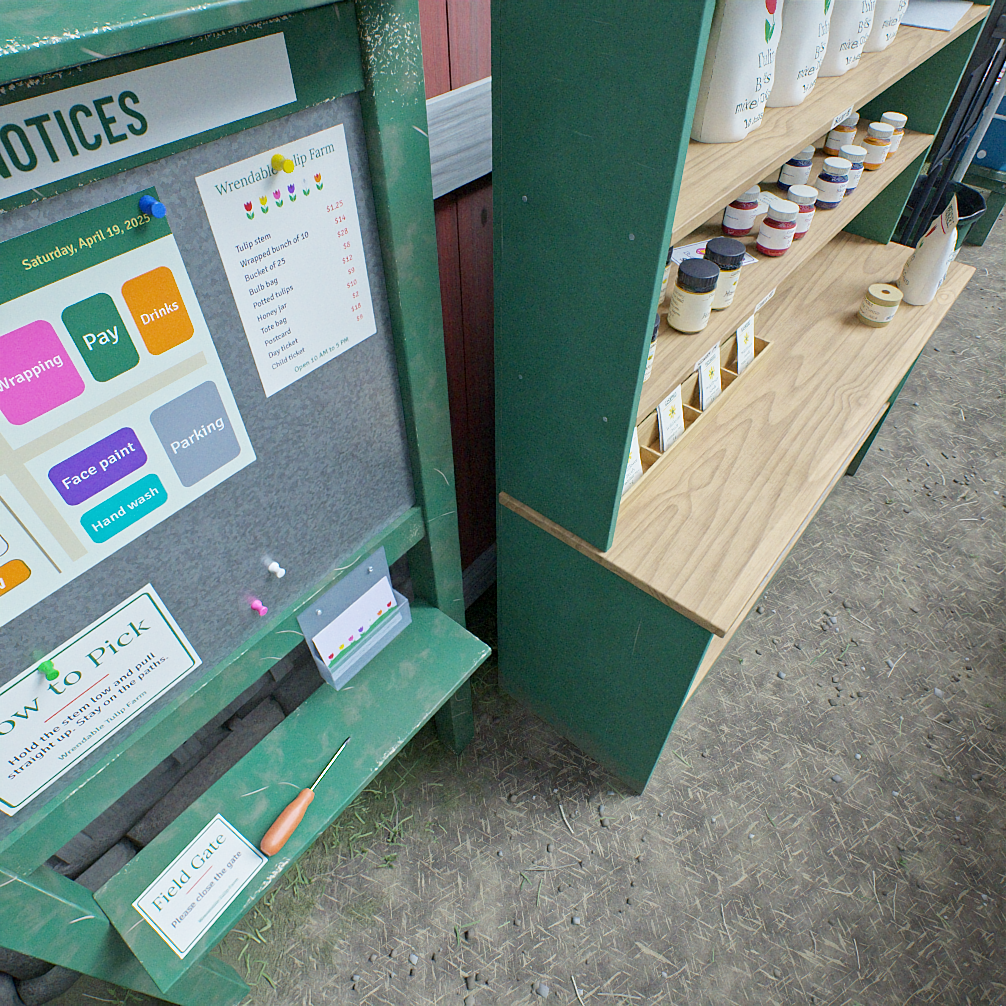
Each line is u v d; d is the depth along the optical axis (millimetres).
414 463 991
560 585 1362
